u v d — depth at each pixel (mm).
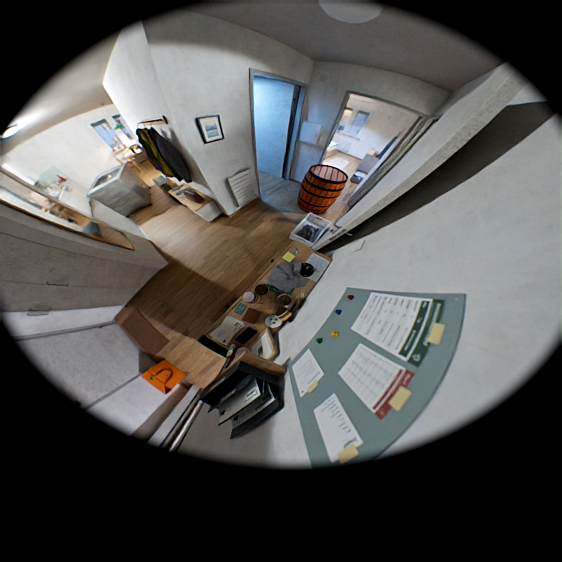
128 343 599
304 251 939
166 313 1030
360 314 274
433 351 72
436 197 305
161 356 675
